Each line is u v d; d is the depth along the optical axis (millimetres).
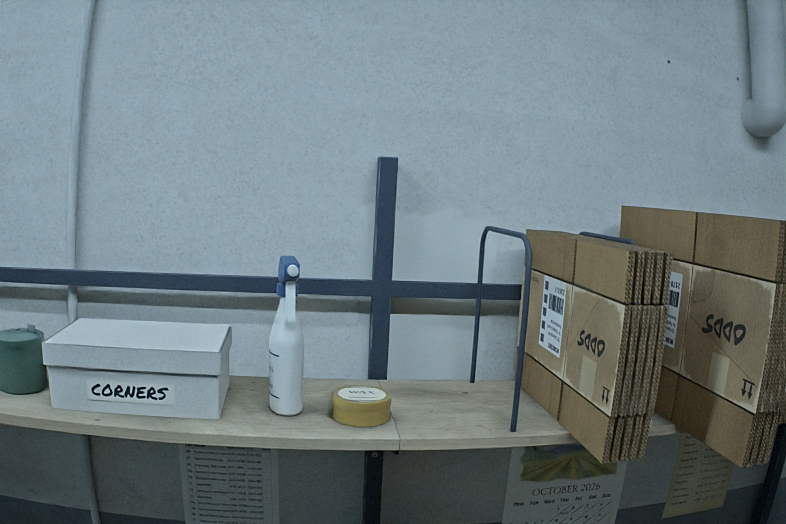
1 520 1164
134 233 1134
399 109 1172
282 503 1245
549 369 1035
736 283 818
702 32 1234
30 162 1083
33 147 1080
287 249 1179
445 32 1163
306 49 1133
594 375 860
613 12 1201
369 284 1166
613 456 813
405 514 1285
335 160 1169
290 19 1120
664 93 1239
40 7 1038
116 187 1117
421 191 1198
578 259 936
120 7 1067
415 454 1268
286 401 950
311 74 1141
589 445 856
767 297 743
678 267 985
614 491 1349
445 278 1226
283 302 956
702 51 1240
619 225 1263
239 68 1120
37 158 1084
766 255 748
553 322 1028
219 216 1153
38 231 1104
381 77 1159
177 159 1128
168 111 1113
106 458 1182
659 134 1250
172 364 891
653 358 807
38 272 1075
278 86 1136
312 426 925
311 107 1149
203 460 1208
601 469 1334
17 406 848
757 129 1238
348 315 1211
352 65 1149
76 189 1094
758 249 767
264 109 1138
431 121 1183
